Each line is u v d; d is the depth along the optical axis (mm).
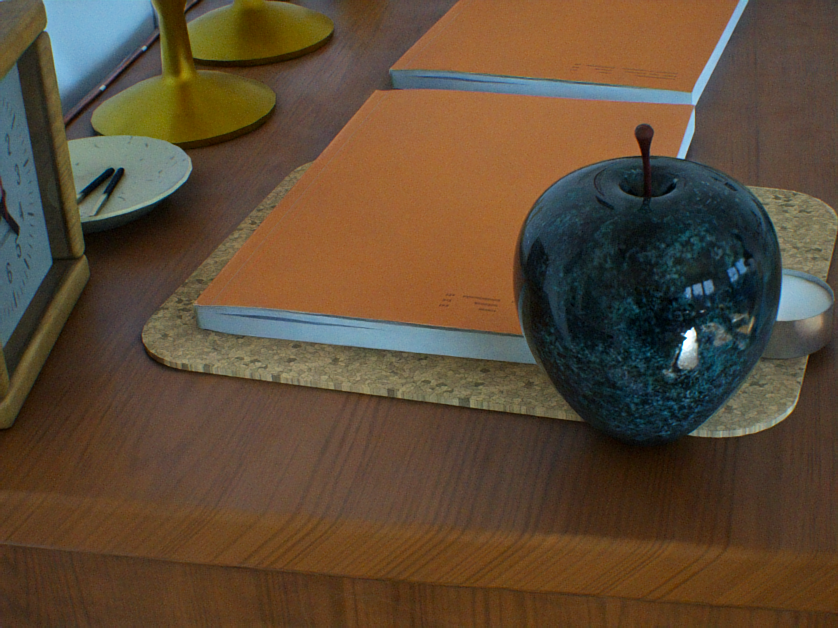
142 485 484
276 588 487
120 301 592
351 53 819
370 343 543
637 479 471
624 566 448
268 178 683
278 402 522
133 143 695
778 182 649
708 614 458
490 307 541
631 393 446
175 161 676
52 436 512
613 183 454
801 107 720
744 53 787
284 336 552
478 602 473
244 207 658
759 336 447
